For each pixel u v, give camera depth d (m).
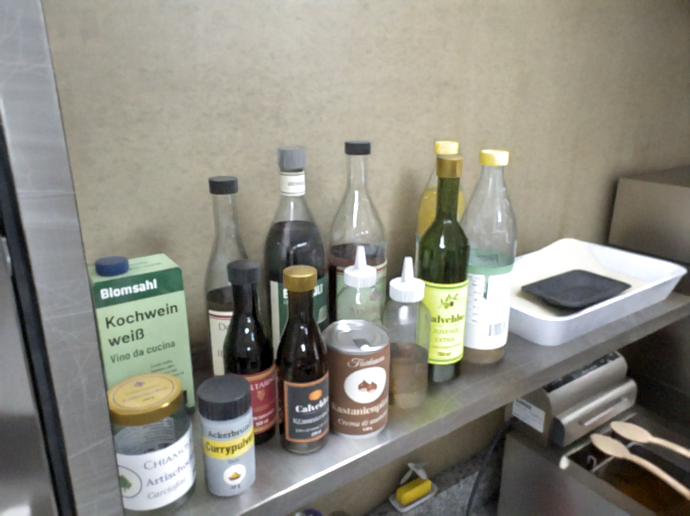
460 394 0.675
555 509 1.000
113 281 0.538
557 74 1.023
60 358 0.247
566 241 1.044
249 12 0.655
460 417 0.652
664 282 0.918
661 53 1.210
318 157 0.765
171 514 0.490
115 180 0.617
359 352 0.555
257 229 0.739
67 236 0.235
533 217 1.101
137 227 0.645
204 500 0.506
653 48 1.186
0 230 0.292
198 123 0.654
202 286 0.714
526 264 0.979
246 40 0.661
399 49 0.797
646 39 1.161
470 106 0.913
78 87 0.572
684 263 1.114
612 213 1.276
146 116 0.618
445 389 0.685
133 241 0.647
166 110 0.629
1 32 0.204
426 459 1.109
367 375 0.567
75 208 0.235
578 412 1.032
